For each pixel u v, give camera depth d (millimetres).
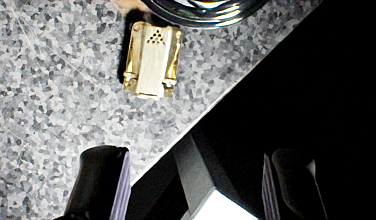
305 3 598
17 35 584
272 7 596
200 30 595
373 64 1531
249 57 601
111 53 592
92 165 192
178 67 598
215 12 426
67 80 593
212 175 779
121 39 591
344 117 1543
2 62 587
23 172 601
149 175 1305
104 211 175
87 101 596
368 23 1517
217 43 597
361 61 1528
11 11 581
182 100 602
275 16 597
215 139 1316
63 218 170
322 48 1518
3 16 582
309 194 182
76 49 589
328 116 1540
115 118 600
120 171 191
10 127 595
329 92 1532
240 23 596
